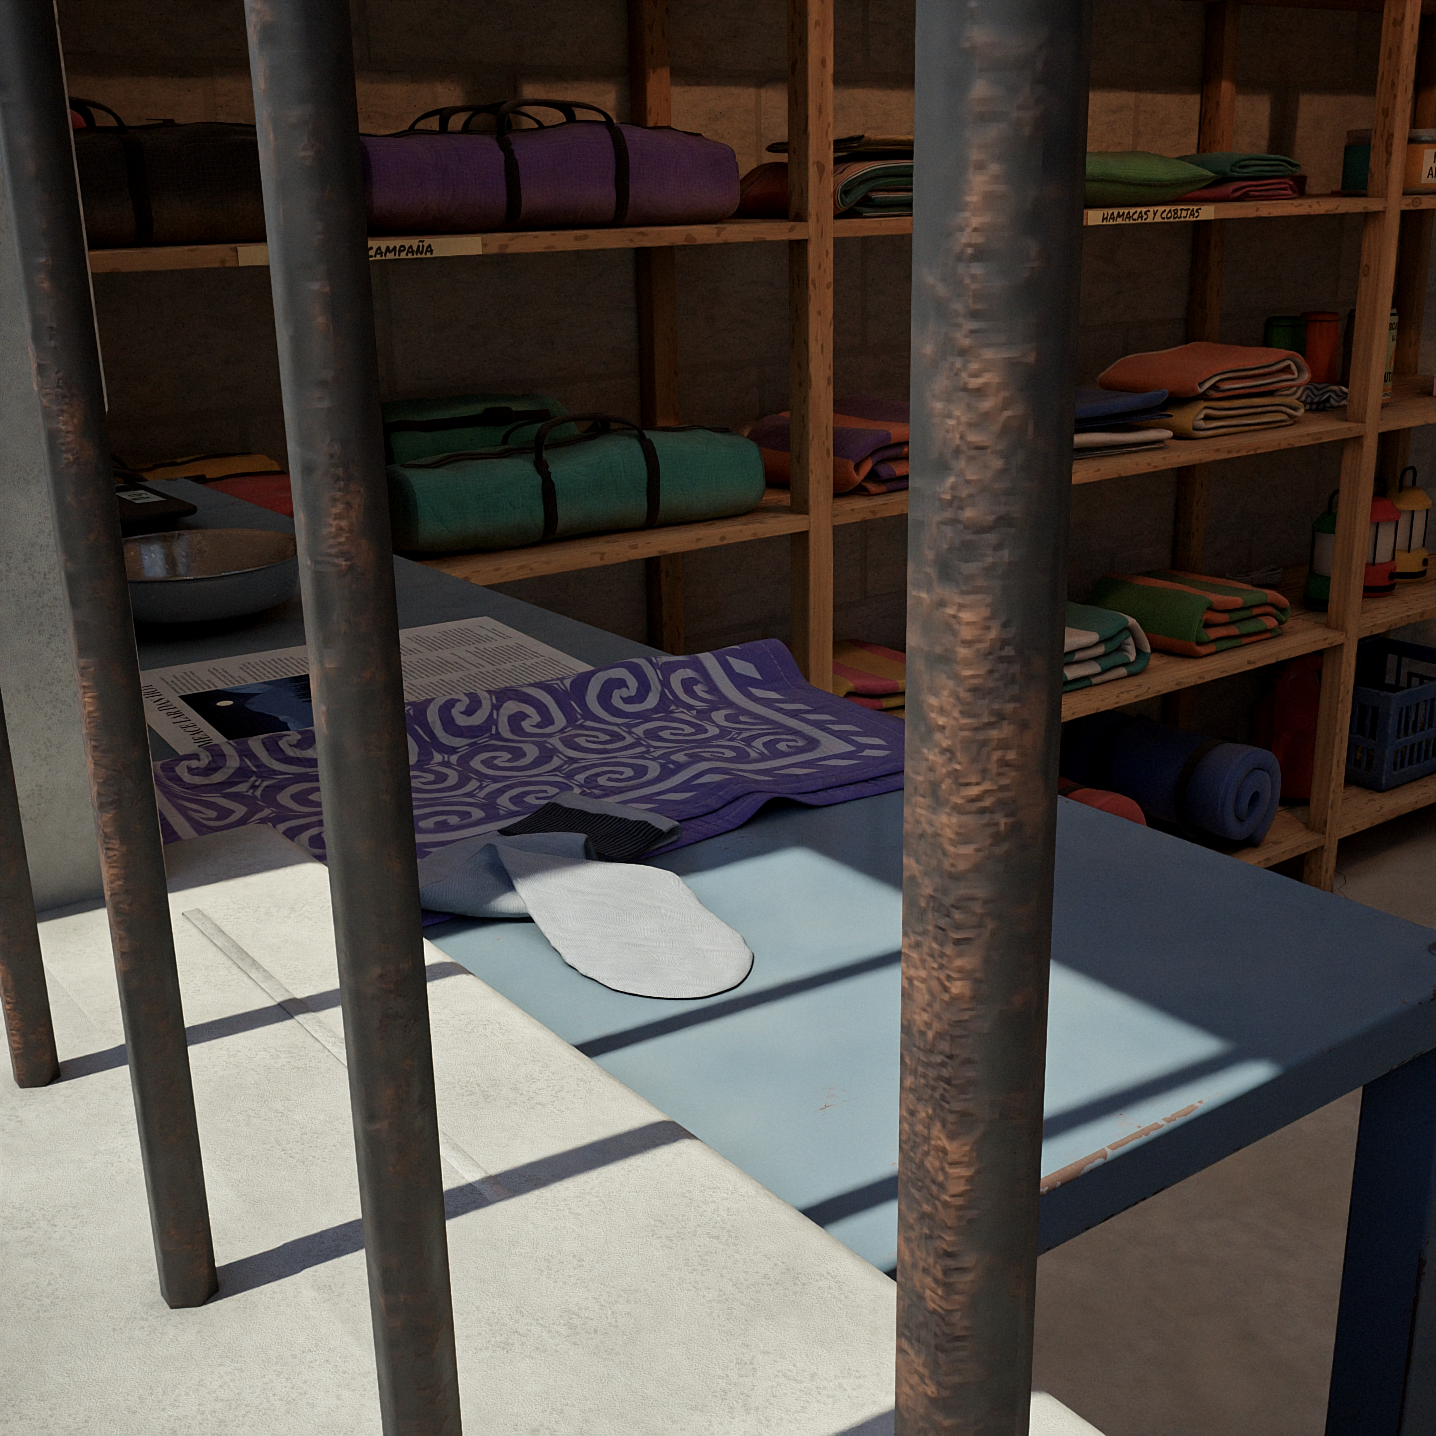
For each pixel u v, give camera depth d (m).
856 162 2.447
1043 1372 2.116
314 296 0.204
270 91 0.197
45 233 0.291
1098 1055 0.532
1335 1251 2.339
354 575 0.214
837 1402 0.325
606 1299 0.357
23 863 0.432
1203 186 3.015
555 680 0.872
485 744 0.822
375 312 2.422
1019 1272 0.137
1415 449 4.037
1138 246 3.312
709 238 2.213
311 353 0.206
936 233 0.115
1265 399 3.098
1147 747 3.366
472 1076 0.446
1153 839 0.702
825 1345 0.341
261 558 1.146
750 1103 0.509
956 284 0.114
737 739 0.830
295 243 0.202
